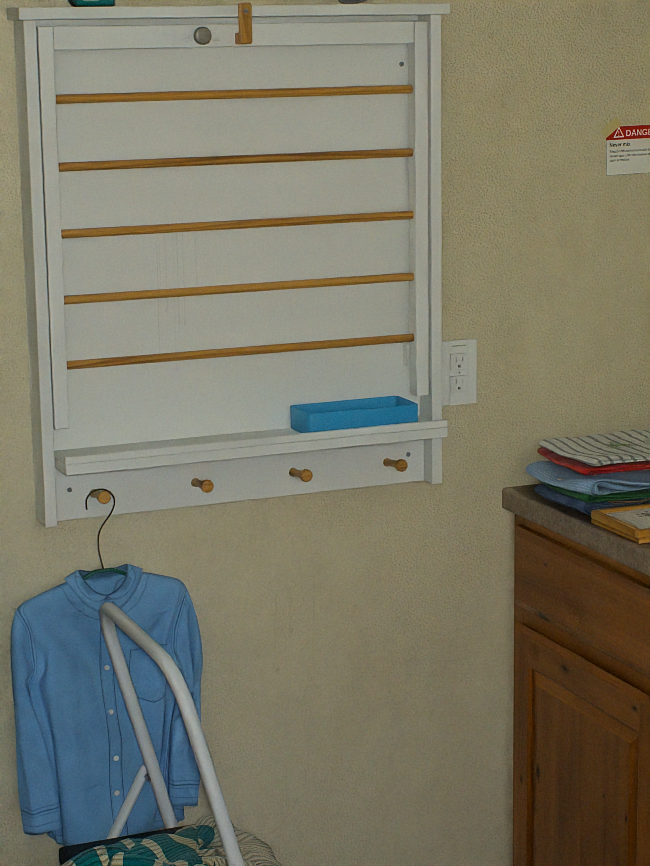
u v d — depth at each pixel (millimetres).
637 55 3460
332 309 3311
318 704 3452
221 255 3218
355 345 3299
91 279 3141
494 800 3629
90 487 3185
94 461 3080
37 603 3137
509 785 3636
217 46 3105
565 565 3328
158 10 3039
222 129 3179
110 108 3102
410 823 3569
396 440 3276
